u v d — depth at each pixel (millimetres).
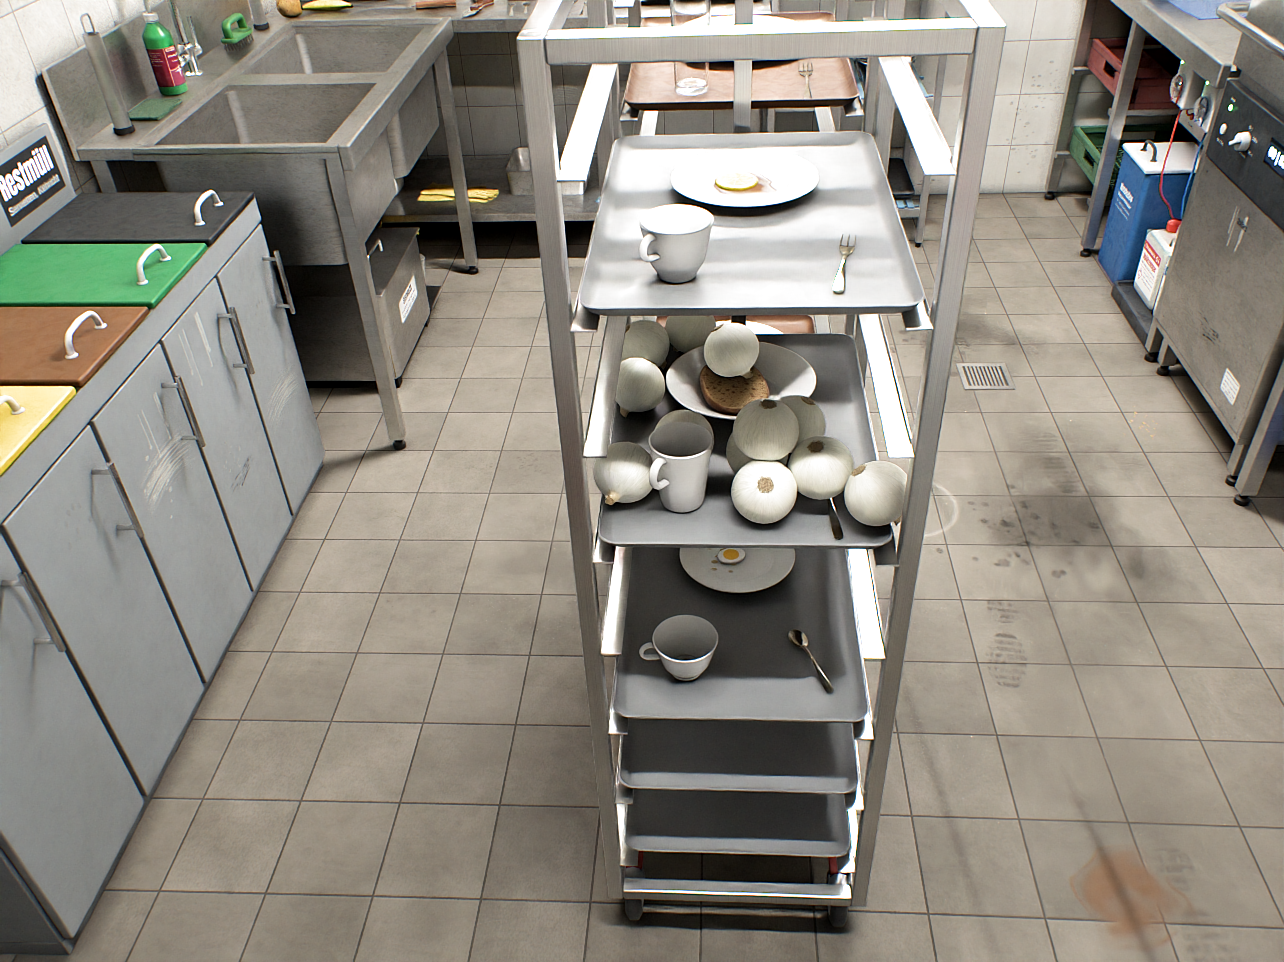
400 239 3420
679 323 1647
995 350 3378
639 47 935
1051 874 1911
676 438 1378
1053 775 2079
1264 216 2547
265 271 2580
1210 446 2924
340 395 3310
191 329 2222
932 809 2027
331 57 3504
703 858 1960
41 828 1746
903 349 3405
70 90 2526
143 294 2087
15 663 1678
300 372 2795
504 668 2359
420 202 4021
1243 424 2638
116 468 1950
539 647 2406
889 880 1912
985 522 2700
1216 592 2469
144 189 2899
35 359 1894
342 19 3464
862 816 1602
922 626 2415
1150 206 3478
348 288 3150
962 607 2459
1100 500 2754
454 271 3989
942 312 1075
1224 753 2108
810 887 1747
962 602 2472
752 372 1601
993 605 2460
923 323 1095
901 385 3234
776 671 1587
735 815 1771
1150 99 3567
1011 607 2453
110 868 1978
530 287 3859
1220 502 2730
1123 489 2787
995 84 938
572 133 1108
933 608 2460
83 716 1855
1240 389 2654
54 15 2517
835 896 1733
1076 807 2020
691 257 1151
